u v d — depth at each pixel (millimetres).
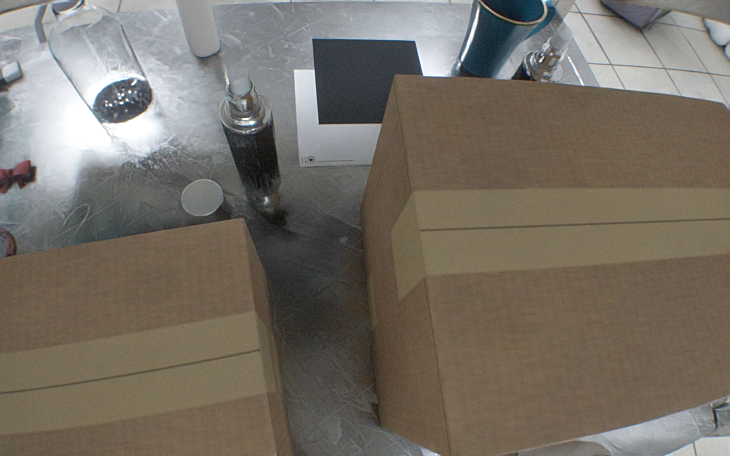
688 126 266
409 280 223
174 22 506
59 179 397
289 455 279
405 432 247
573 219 218
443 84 246
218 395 213
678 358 192
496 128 237
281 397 312
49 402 198
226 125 291
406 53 530
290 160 441
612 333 193
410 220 218
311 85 487
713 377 190
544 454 306
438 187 215
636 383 184
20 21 785
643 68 975
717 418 377
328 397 348
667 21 1103
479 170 223
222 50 495
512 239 208
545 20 500
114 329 219
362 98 488
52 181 395
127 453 194
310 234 408
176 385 212
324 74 496
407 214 224
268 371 249
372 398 352
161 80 464
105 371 209
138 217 392
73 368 207
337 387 352
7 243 359
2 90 433
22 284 221
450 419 168
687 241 223
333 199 428
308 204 422
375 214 324
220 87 470
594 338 191
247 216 408
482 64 511
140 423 202
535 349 185
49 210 382
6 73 430
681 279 212
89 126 427
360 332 375
